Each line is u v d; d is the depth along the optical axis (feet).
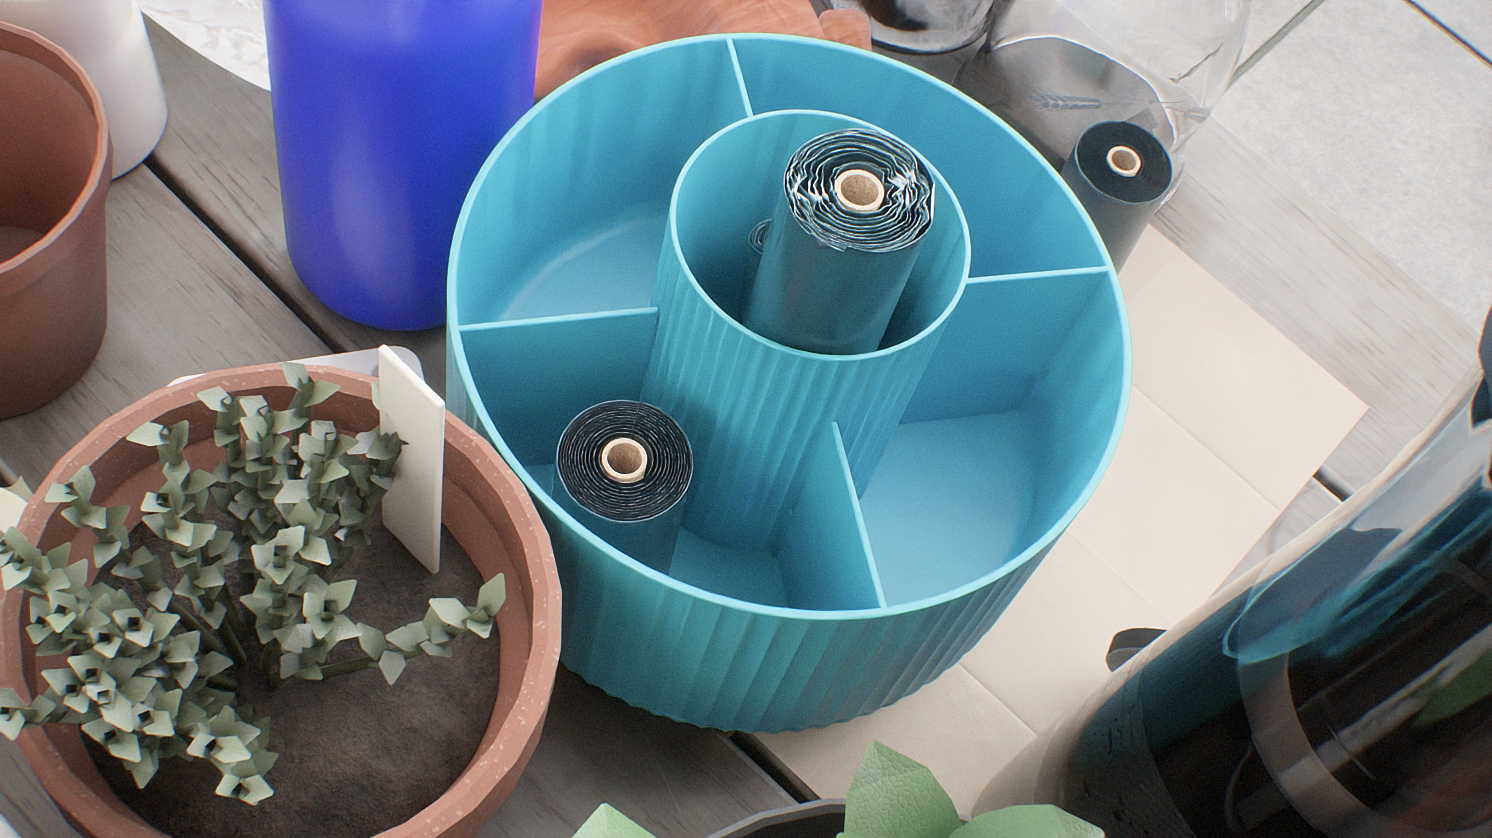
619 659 1.380
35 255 1.366
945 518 1.565
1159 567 1.717
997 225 1.575
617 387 1.434
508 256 1.556
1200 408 1.825
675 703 1.419
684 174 1.300
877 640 1.294
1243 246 1.954
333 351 1.724
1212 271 1.927
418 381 1.072
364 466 1.170
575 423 1.300
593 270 1.638
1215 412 1.826
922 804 0.902
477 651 1.262
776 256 1.193
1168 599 1.700
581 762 1.520
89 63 1.612
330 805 1.174
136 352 1.649
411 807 1.193
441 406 1.067
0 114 1.551
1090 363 1.475
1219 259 1.938
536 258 1.619
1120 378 1.391
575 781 1.511
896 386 1.320
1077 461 1.456
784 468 1.385
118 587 1.149
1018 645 1.648
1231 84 6.115
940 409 1.598
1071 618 1.672
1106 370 1.434
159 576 1.153
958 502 1.576
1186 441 1.800
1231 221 1.970
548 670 1.172
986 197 1.566
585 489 1.278
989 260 1.611
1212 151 2.021
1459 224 5.950
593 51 1.860
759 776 1.541
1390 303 1.951
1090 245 1.458
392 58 1.341
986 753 1.586
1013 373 1.565
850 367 1.253
